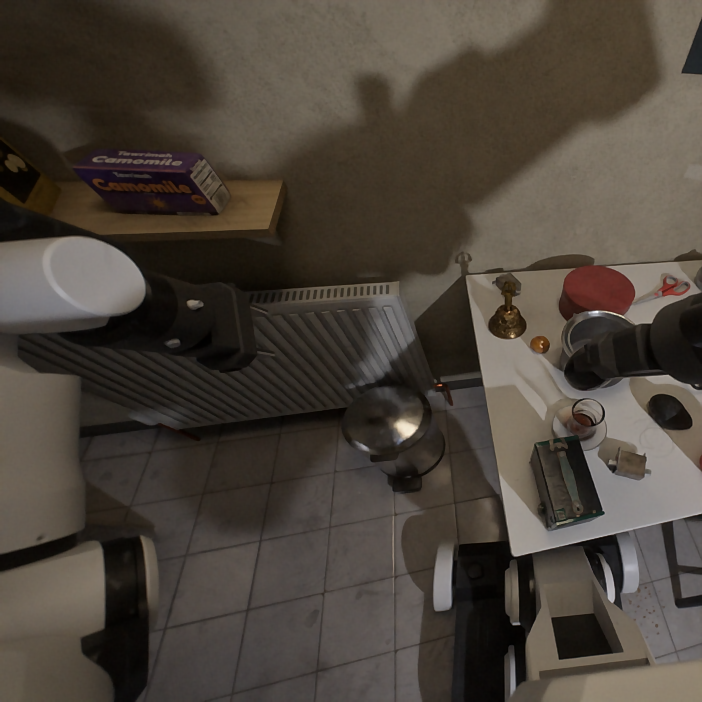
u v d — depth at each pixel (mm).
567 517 533
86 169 502
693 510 656
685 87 666
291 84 546
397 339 991
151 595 246
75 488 260
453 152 682
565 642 530
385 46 530
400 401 1090
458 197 766
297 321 850
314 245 796
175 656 982
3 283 239
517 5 520
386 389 1119
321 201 713
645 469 663
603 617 550
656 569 1230
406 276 930
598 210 872
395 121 617
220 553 1127
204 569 1099
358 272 887
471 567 971
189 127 566
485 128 657
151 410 1046
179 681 955
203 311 376
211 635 1014
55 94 503
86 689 186
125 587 238
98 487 1197
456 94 601
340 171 670
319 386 1130
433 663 1029
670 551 1268
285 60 521
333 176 676
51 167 575
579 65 601
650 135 733
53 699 173
